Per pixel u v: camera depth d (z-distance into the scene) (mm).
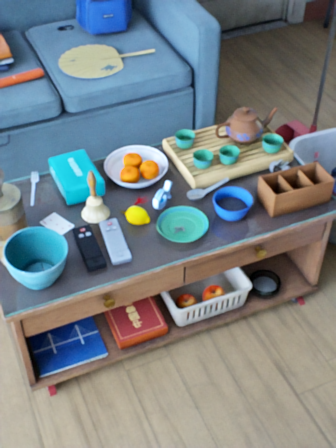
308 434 1838
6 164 2511
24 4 2817
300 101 3150
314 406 1904
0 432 1839
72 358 1909
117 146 2681
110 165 2006
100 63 2564
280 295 2111
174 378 1973
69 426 1852
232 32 3692
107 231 1783
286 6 3727
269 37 3646
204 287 2132
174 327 2011
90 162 1940
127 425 1855
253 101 3150
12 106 2363
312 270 2106
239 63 3428
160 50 2676
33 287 1636
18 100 2381
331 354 2042
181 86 2594
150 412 1886
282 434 1837
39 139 2499
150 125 2681
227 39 3629
